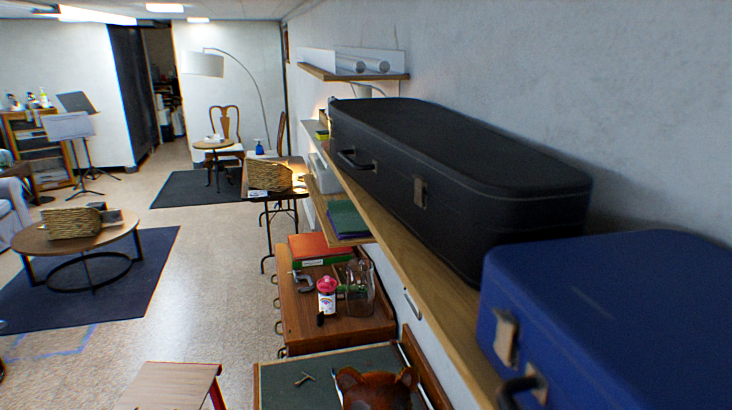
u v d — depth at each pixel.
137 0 3.101
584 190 0.489
